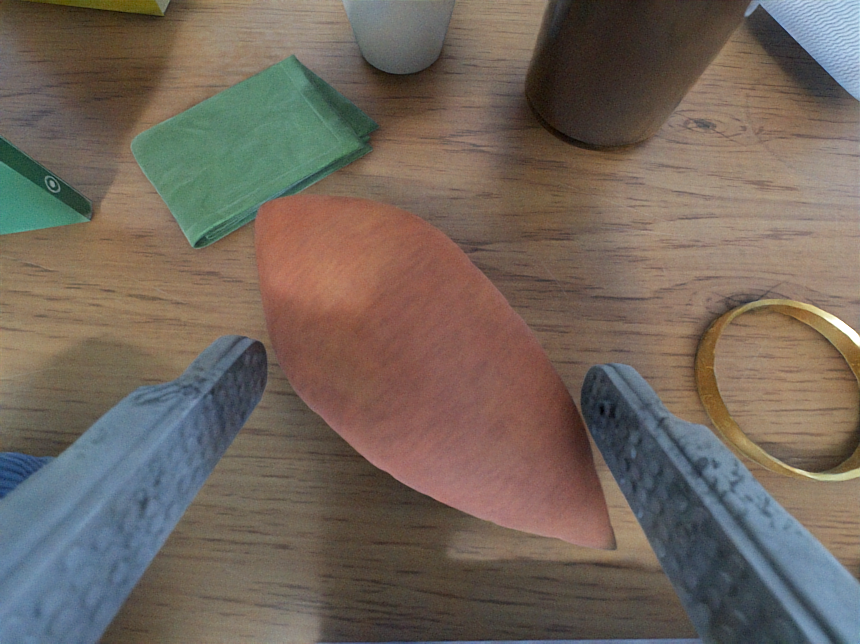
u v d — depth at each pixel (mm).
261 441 133
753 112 189
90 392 136
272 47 194
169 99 181
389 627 116
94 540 53
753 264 161
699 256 161
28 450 129
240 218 157
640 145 180
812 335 151
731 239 165
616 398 93
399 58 177
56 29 194
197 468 78
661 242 163
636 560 124
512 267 157
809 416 141
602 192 171
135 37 193
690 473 69
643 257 161
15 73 183
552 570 122
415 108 184
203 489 127
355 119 174
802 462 135
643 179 174
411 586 120
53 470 58
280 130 169
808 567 53
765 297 156
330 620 116
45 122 174
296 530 124
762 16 212
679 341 149
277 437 133
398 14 155
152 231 158
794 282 159
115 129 174
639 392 91
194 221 151
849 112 191
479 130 180
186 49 192
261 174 161
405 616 117
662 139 182
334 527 125
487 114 184
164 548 121
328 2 206
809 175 177
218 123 170
